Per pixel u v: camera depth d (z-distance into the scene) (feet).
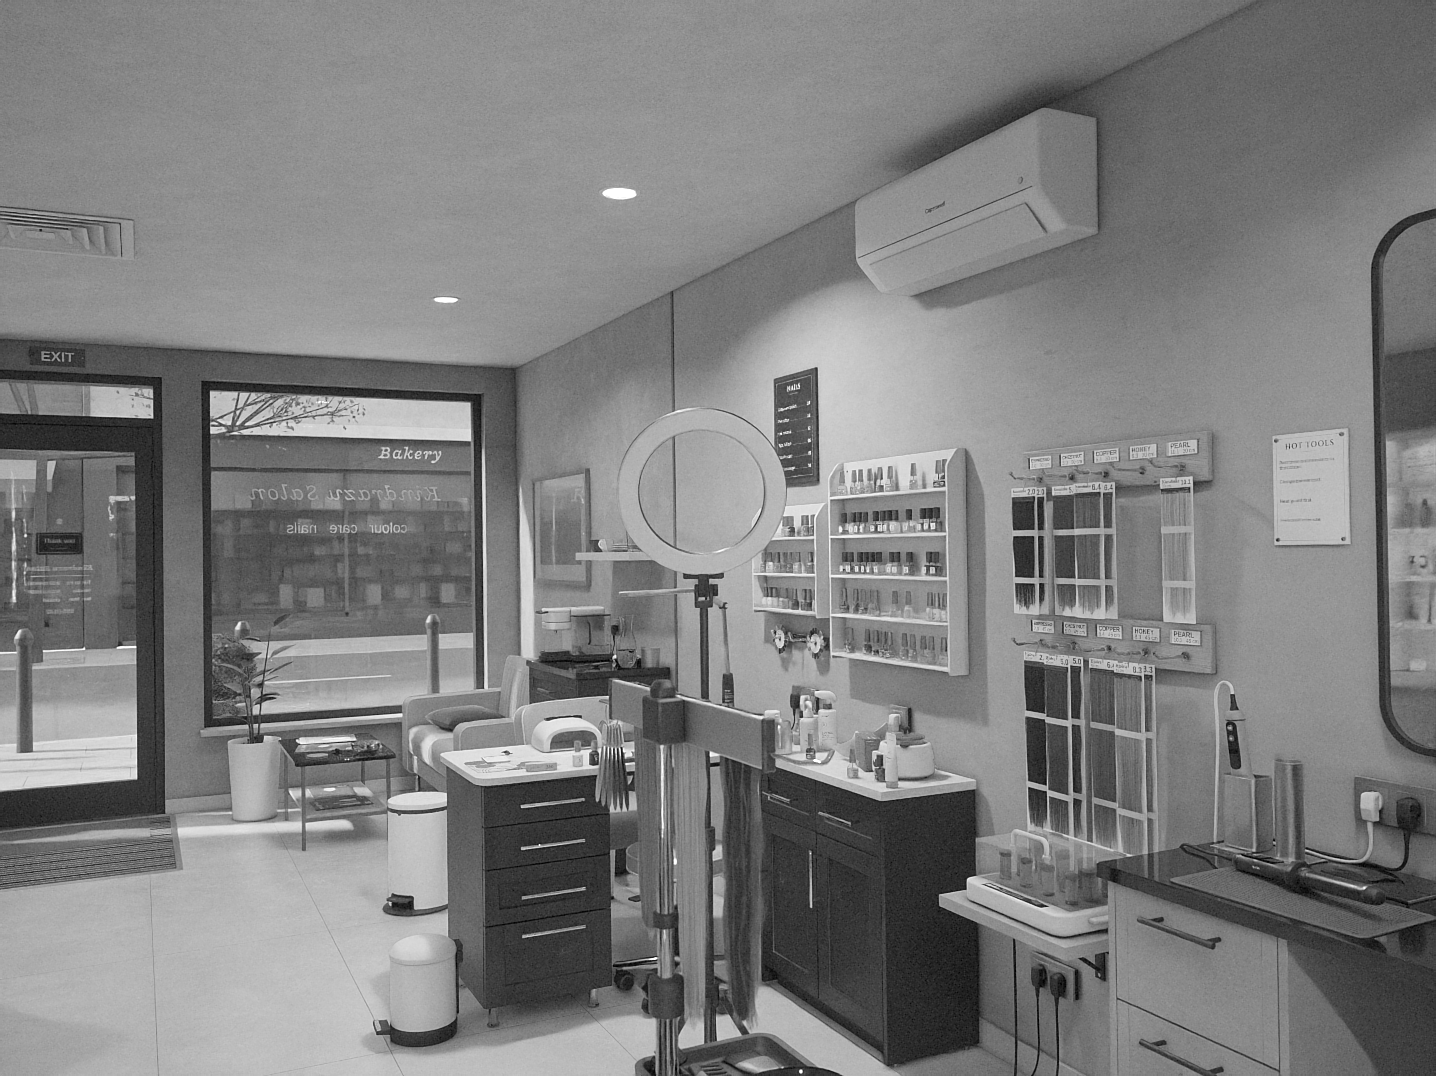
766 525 8.145
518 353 22.305
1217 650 8.501
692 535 16.511
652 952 13.556
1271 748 8.102
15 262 14.930
